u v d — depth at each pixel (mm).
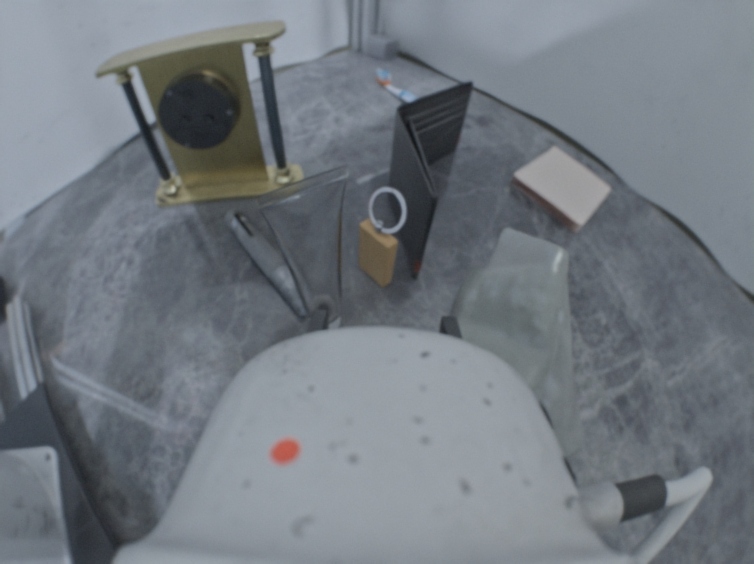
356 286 267
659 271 301
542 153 387
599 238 316
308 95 423
